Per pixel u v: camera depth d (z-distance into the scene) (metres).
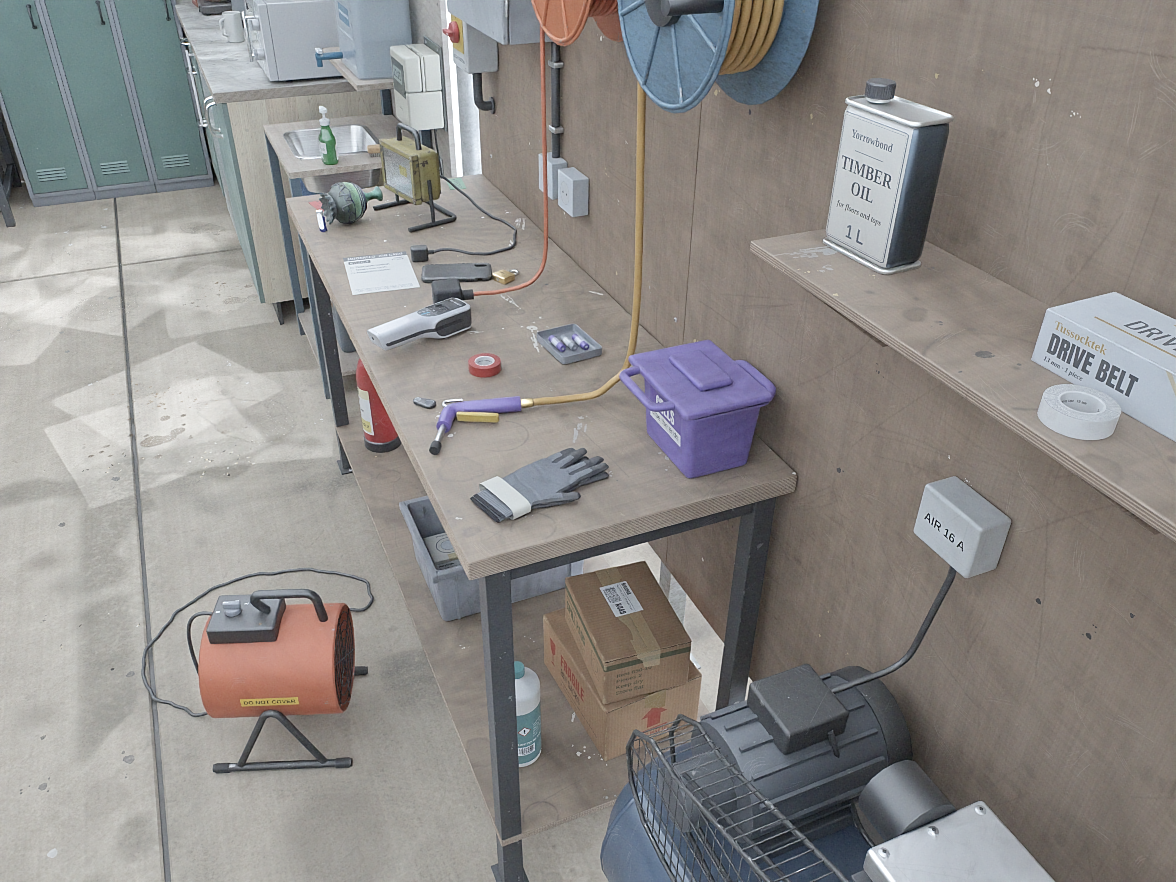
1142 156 0.885
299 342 3.756
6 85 4.618
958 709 1.306
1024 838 1.239
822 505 1.508
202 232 4.691
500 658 1.520
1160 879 1.049
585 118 2.025
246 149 3.478
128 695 2.275
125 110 4.877
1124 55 0.880
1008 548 1.153
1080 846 1.150
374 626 2.473
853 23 1.204
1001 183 1.043
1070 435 0.805
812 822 1.357
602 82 1.911
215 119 3.957
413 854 1.940
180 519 2.830
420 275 2.174
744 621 1.729
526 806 1.844
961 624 1.262
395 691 2.294
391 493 2.669
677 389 1.479
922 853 0.995
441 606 2.224
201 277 4.253
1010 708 1.210
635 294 1.626
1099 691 1.071
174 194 5.133
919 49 1.111
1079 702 1.102
